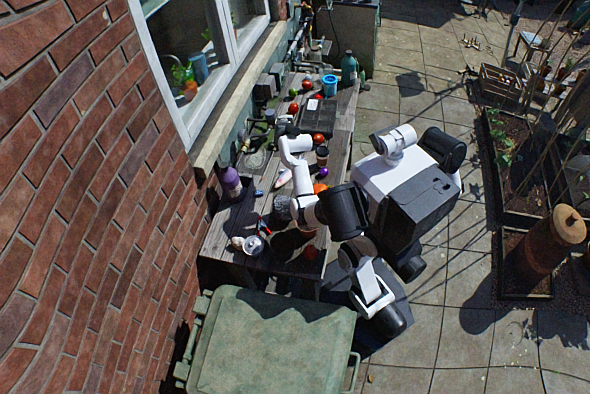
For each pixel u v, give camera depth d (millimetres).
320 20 2955
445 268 2155
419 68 3479
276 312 1137
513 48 3891
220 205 1582
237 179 1474
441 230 2329
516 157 2483
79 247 749
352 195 969
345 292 1972
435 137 1041
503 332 1793
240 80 1644
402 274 1193
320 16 2916
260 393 967
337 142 1746
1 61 436
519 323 1794
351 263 1587
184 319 1409
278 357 1039
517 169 2413
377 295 1807
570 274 1913
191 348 1131
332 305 1155
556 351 1621
